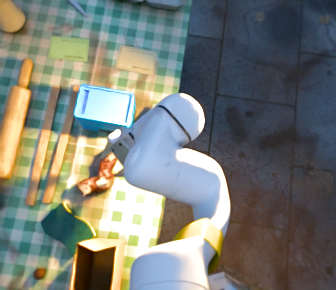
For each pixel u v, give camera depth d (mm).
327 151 1613
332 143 1624
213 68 1687
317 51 1736
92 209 794
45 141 818
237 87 1668
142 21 918
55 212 763
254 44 1729
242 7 1776
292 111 1652
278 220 1524
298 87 1684
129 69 880
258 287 971
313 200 1554
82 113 761
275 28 1755
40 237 774
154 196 808
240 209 1527
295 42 1743
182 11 931
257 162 1583
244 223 1512
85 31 902
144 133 458
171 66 891
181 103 472
